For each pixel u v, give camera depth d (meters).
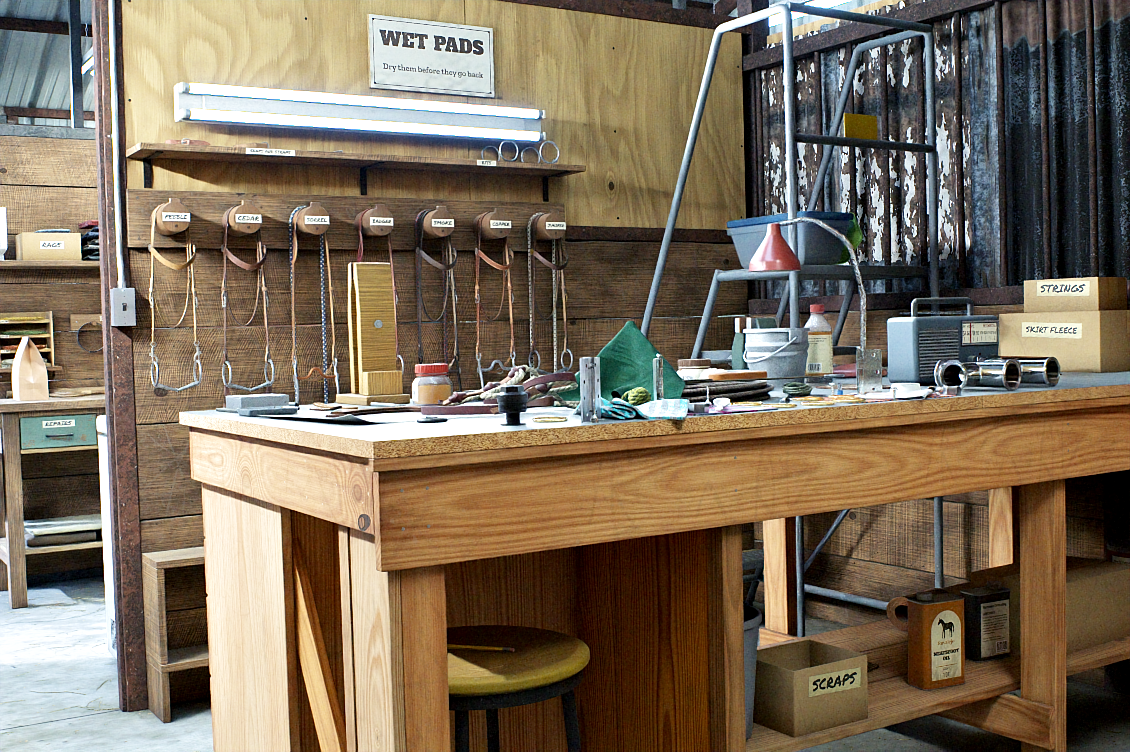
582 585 2.508
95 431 5.354
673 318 4.748
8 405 5.137
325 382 3.966
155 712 3.657
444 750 1.848
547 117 4.437
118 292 3.621
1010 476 2.483
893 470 2.306
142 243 3.679
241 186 3.857
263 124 3.810
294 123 3.831
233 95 3.735
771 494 2.149
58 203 5.762
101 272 3.677
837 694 2.468
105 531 4.217
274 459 2.132
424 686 1.830
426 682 1.831
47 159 5.731
